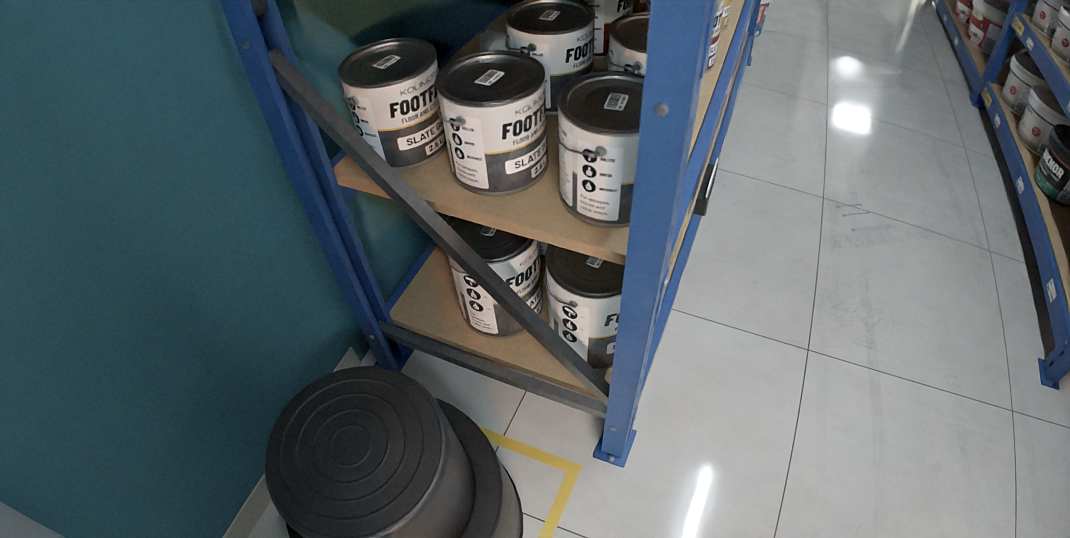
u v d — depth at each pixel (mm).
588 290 920
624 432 1007
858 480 1041
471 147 762
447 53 1145
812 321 1318
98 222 566
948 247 1475
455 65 777
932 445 1074
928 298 1351
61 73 459
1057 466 989
